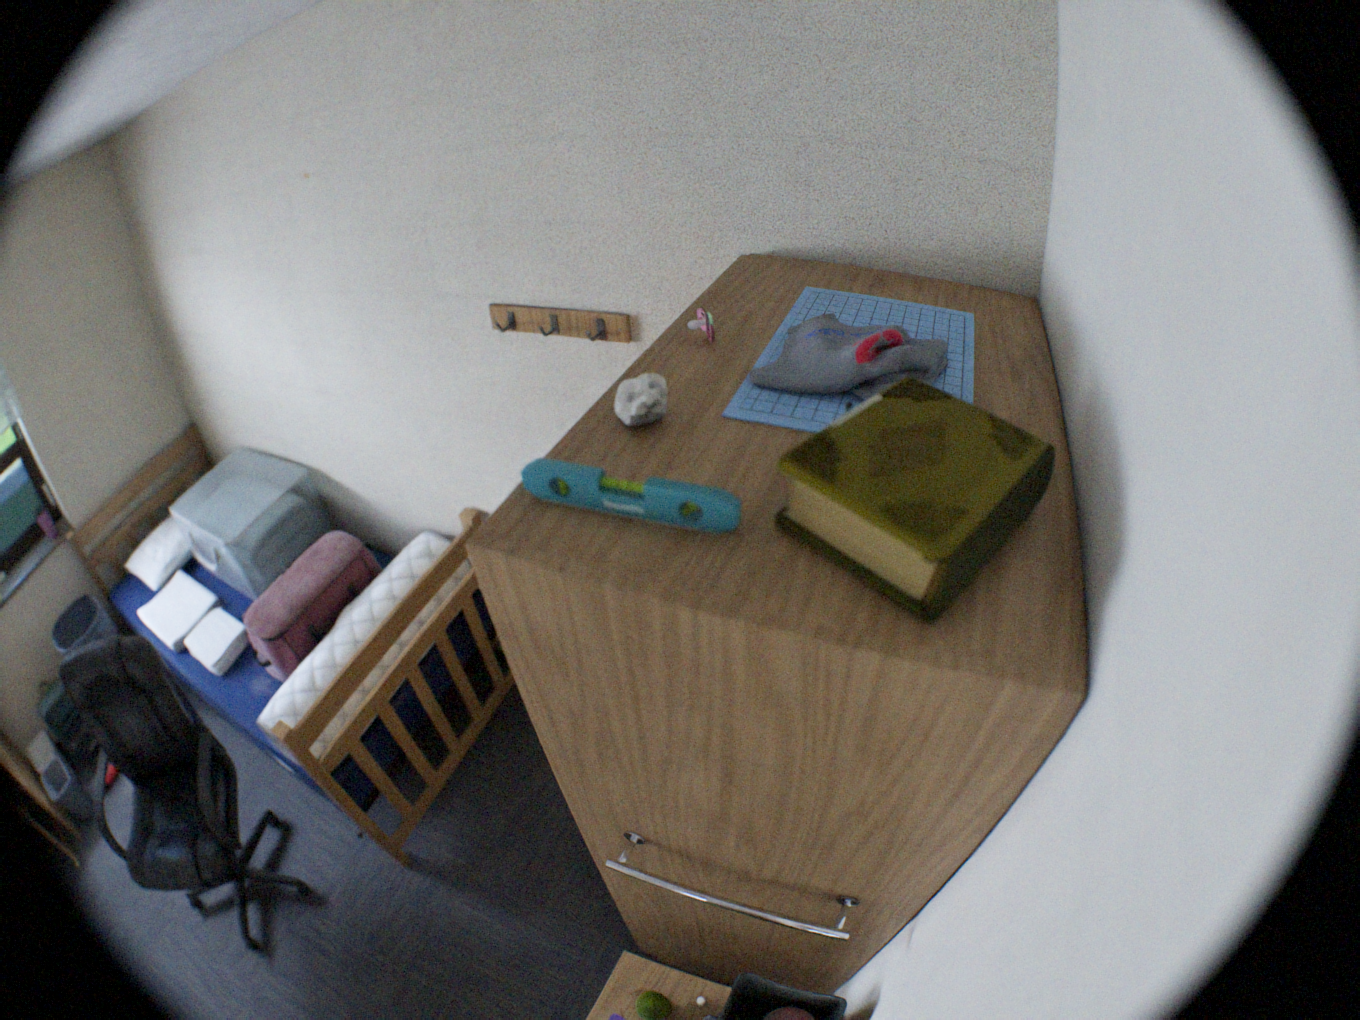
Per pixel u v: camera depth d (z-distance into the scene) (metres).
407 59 1.295
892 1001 0.691
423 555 2.226
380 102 1.397
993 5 0.810
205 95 1.579
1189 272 0.347
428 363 1.880
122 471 2.547
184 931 1.586
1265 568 0.213
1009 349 0.921
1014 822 0.538
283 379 2.275
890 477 0.561
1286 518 0.199
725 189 1.246
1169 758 0.266
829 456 0.592
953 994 0.461
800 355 0.868
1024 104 0.900
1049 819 0.439
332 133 1.507
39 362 1.935
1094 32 0.550
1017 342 0.941
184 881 1.370
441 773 2.178
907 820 0.650
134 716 1.572
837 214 1.186
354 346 1.979
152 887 1.343
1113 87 0.509
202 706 2.539
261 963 1.570
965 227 1.091
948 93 0.953
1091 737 0.412
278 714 1.677
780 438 0.763
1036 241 1.042
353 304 1.867
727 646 0.580
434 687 2.177
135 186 2.034
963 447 0.588
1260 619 0.208
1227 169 0.261
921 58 0.933
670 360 0.932
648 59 1.128
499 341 1.719
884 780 0.616
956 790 0.583
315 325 2.004
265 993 1.469
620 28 1.103
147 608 2.281
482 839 2.118
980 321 1.003
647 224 1.360
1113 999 0.194
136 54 0.853
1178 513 0.345
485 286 1.629
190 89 1.585
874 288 1.120
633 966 1.143
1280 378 0.215
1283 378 0.211
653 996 1.033
